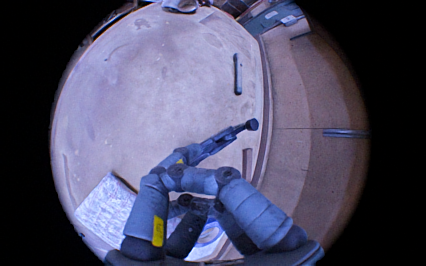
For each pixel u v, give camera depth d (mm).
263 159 291
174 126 159
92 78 54
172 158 70
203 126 190
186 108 169
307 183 161
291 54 225
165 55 131
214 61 196
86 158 65
